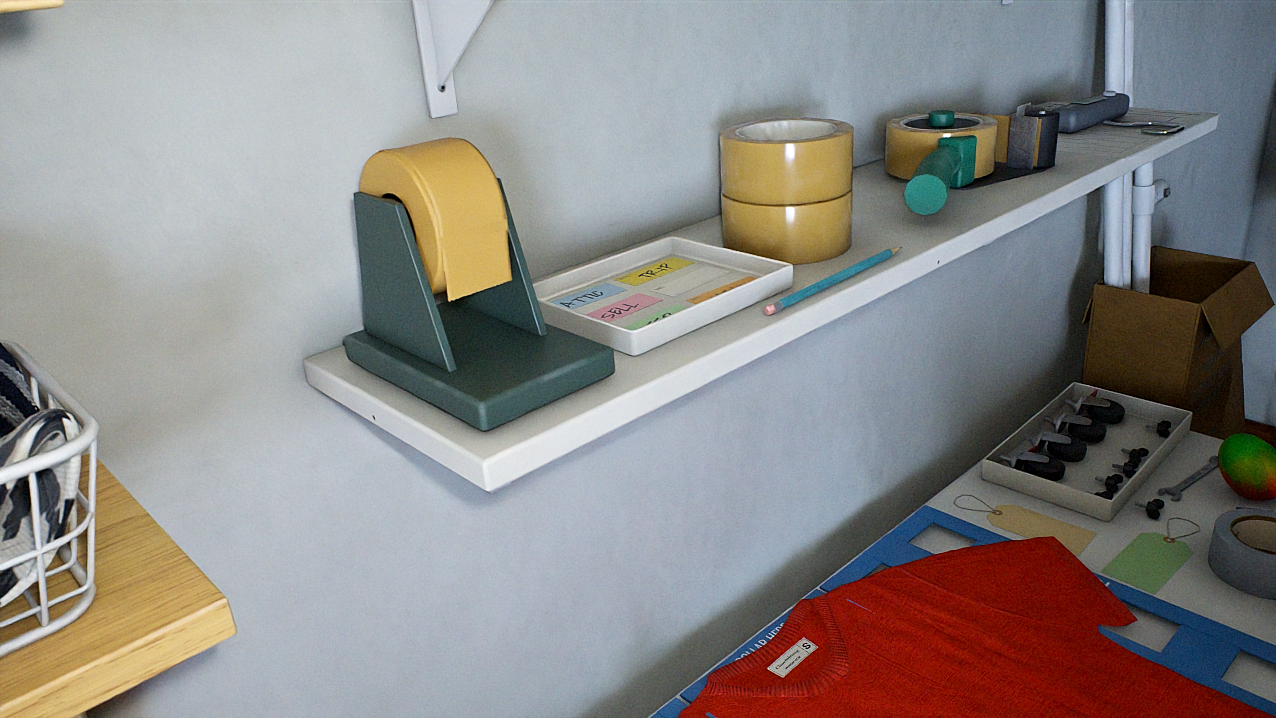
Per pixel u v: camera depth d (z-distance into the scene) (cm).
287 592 69.3
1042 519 120.4
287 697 71.6
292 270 63.4
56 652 38.5
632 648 99.2
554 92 74.5
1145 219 148.1
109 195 54.7
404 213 54.4
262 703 70.2
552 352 57.6
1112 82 134.9
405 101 65.9
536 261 77.5
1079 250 154.0
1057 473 125.9
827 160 73.8
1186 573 109.1
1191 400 143.4
